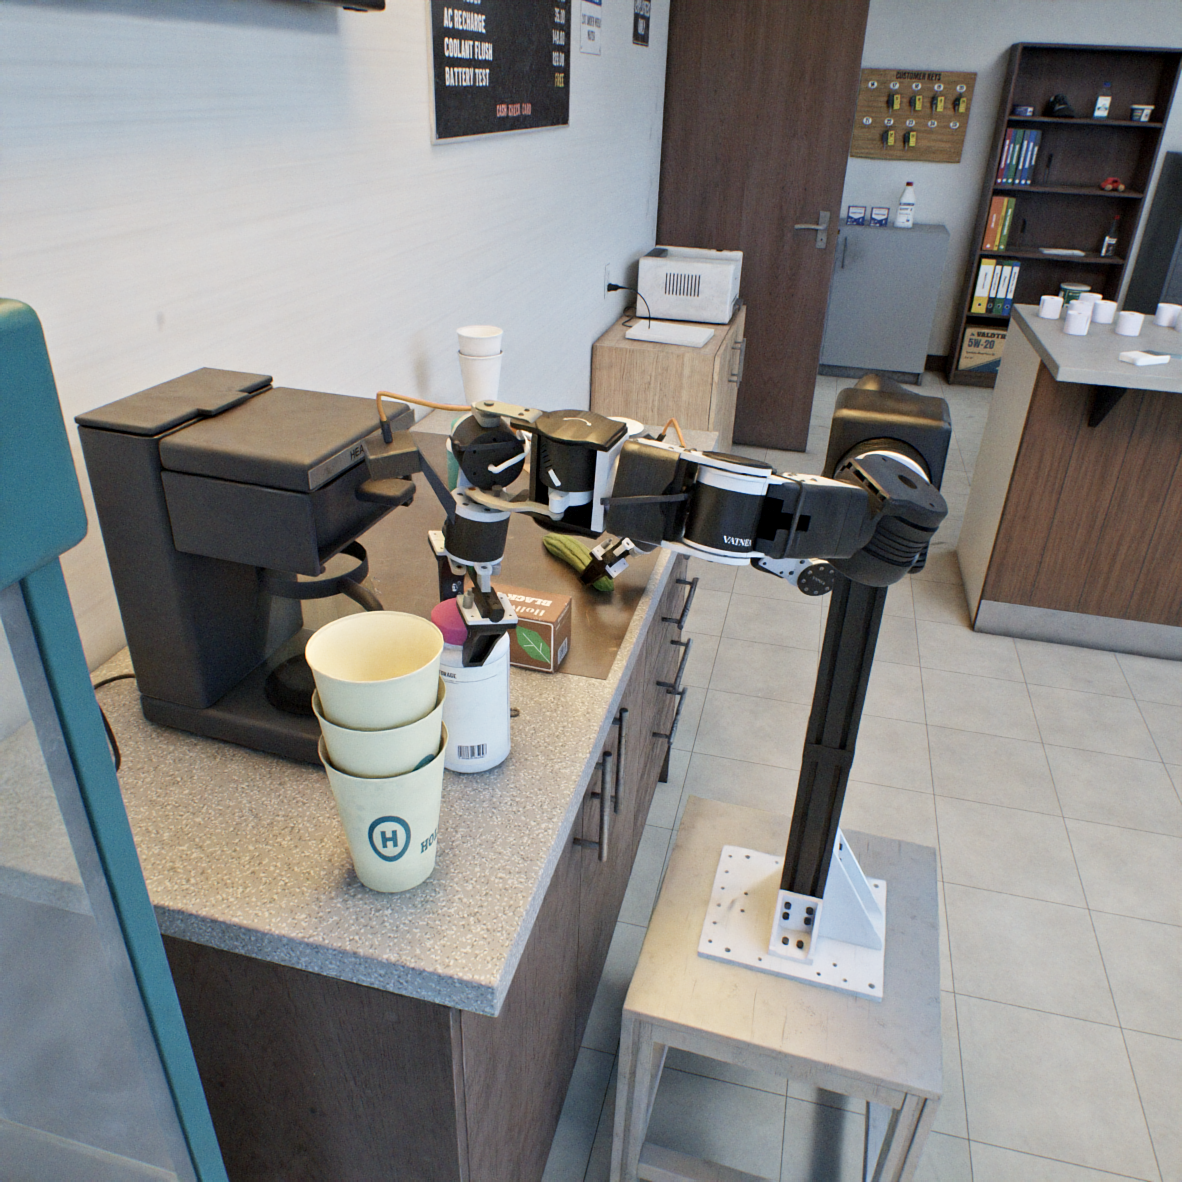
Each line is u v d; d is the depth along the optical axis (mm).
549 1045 1250
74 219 989
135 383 1117
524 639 1119
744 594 3251
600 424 787
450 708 925
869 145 5440
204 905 803
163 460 843
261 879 831
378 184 1632
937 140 5343
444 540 870
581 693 1098
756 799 2320
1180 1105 1634
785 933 1329
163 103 1091
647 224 4005
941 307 5761
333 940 775
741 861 1462
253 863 847
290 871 840
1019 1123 1601
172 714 996
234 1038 870
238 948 803
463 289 2086
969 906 2032
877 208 5337
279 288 1384
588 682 1118
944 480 4262
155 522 879
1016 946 1938
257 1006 836
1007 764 2467
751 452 4509
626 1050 1274
